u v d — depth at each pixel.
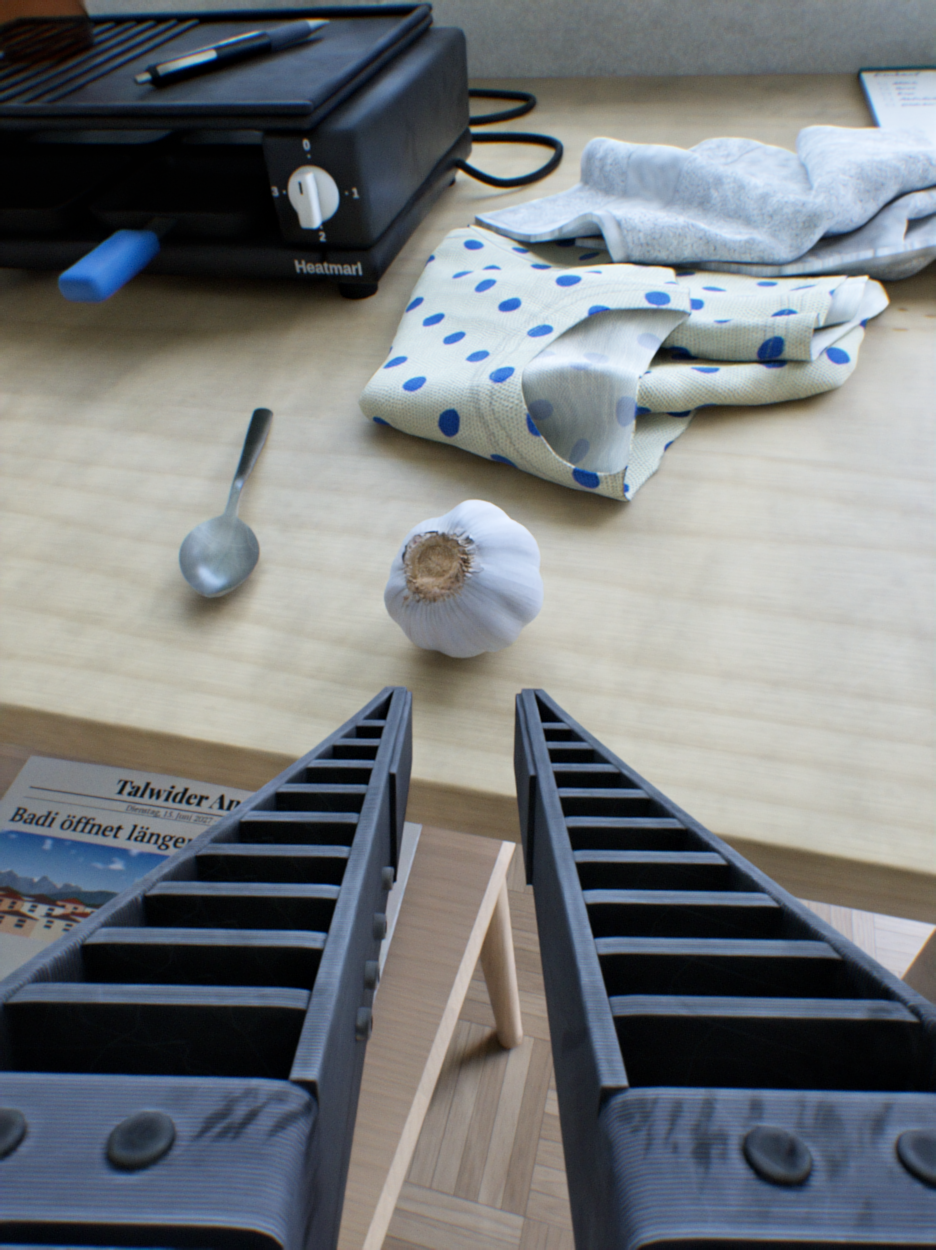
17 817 0.613
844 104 0.666
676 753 0.261
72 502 0.375
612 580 0.316
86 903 0.562
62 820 0.609
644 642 0.293
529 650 0.295
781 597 0.303
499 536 0.270
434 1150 0.864
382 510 0.355
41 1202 0.056
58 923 0.554
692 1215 0.056
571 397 0.348
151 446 0.402
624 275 0.432
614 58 0.774
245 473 0.361
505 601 0.267
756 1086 0.076
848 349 0.389
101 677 0.301
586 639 0.296
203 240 0.492
